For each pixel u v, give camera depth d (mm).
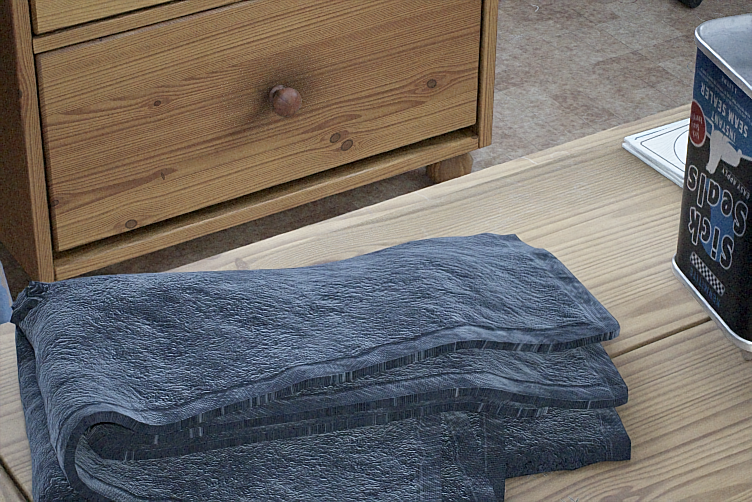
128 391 717
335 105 2192
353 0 2133
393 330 756
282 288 778
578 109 2554
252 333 753
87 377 712
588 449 737
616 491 729
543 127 2514
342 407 724
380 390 731
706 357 799
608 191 905
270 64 2115
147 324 749
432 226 879
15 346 800
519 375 755
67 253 2115
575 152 934
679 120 961
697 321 821
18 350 772
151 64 2031
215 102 2100
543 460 734
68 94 1994
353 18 2145
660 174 918
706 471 739
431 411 731
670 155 921
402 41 2199
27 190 2029
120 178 2081
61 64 1972
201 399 719
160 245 2155
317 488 698
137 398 716
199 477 701
